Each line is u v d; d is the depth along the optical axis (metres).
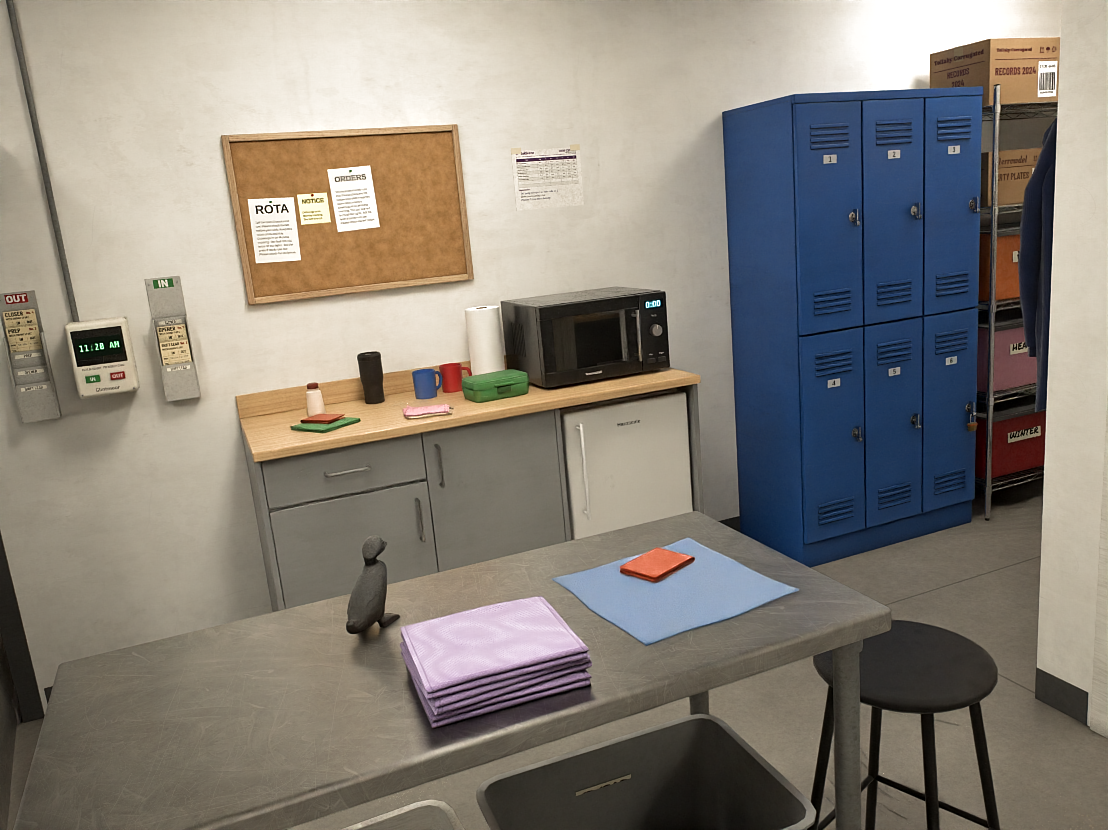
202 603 3.089
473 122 3.172
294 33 2.891
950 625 3.011
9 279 2.697
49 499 2.843
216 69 2.820
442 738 1.109
